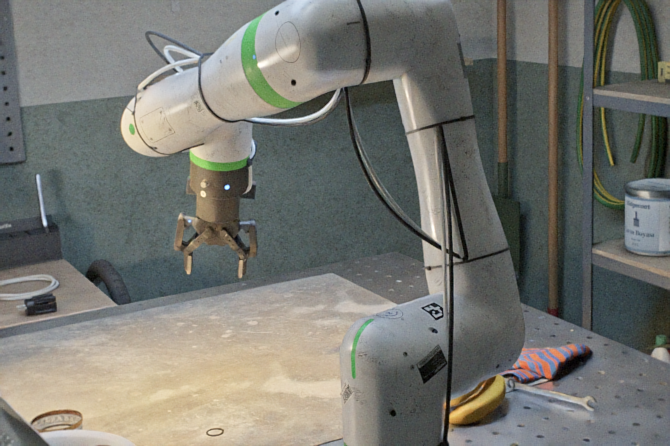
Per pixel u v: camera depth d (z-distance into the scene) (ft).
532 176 11.920
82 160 10.282
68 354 7.208
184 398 6.403
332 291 8.282
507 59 12.033
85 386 6.652
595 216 11.090
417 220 12.168
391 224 12.016
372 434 4.663
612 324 11.084
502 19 11.603
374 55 4.724
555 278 11.433
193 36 10.588
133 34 10.307
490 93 12.342
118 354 7.166
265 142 11.136
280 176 11.281
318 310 7.859
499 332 4.984
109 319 7.873
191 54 5.328
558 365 6.452
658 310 10.467
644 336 10.689
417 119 5.049
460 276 5.004
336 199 11.638
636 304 10.729
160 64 10.480
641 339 10.733
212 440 5.831
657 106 8.472
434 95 5.003
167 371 6.833
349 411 4.729
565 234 11.553
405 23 4.813
